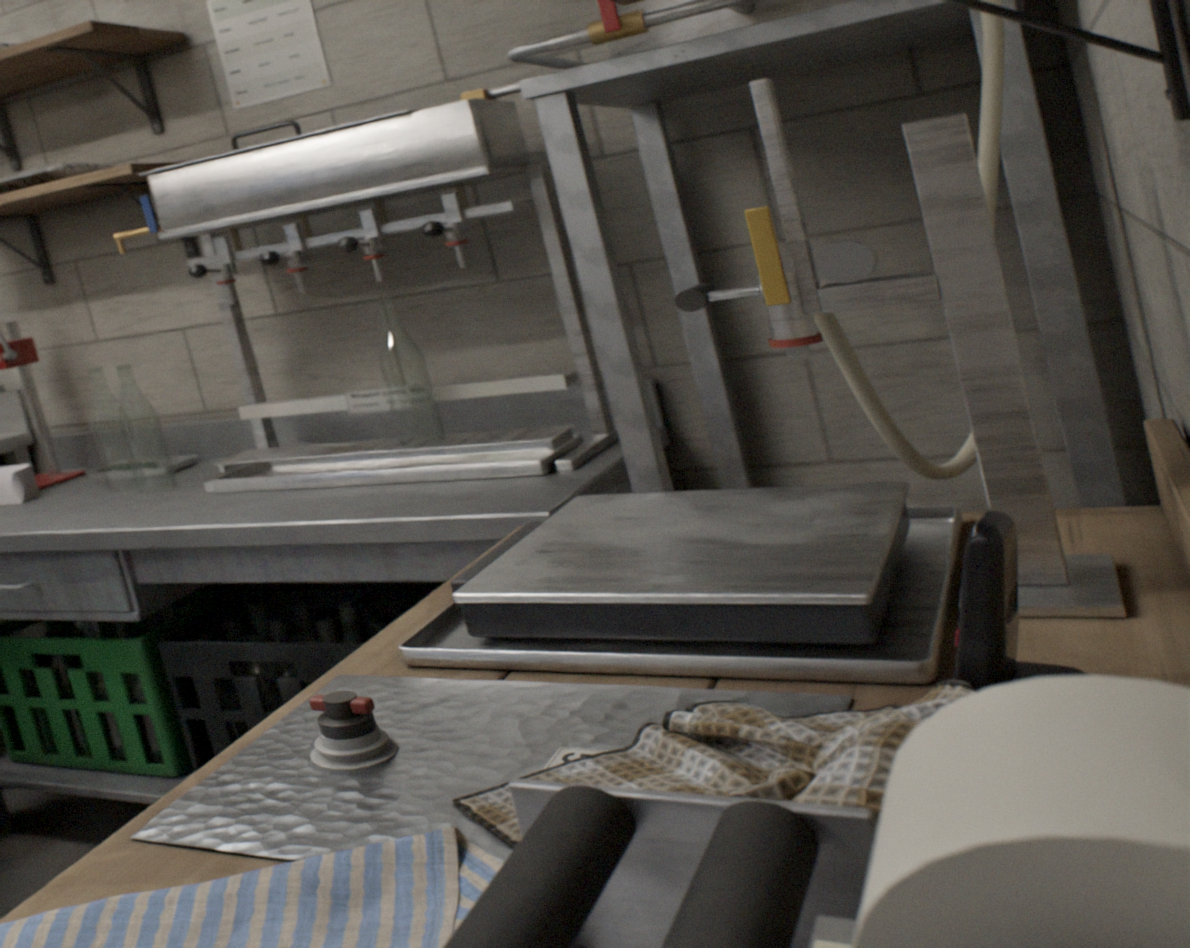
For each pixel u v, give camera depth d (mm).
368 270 2326
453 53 2150
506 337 2211
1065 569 941
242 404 2542
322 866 694
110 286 2657
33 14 2610
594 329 1585
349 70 2259
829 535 1028
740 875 461
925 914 304
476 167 1847
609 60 1495
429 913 646
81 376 2754
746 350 2001
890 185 1843
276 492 2062
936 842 308
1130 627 868
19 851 2323
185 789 865
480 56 2126
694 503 1215
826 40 1475
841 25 1359
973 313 936
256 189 2053
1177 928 276
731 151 1948
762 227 987
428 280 2266
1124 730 328
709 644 967
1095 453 1328
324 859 700
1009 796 310
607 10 1417
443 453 2115
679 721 775
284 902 671
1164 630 853
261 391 2350
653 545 1089
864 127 1844
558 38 1473
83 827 2382
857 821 500
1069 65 1698
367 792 801
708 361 1959
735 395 2025
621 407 1589
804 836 495
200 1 2392
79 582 2093
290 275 2417
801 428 1982
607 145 2047
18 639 2293
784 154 989
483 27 2113
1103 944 285
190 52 2428
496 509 1654
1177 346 989
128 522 2018
